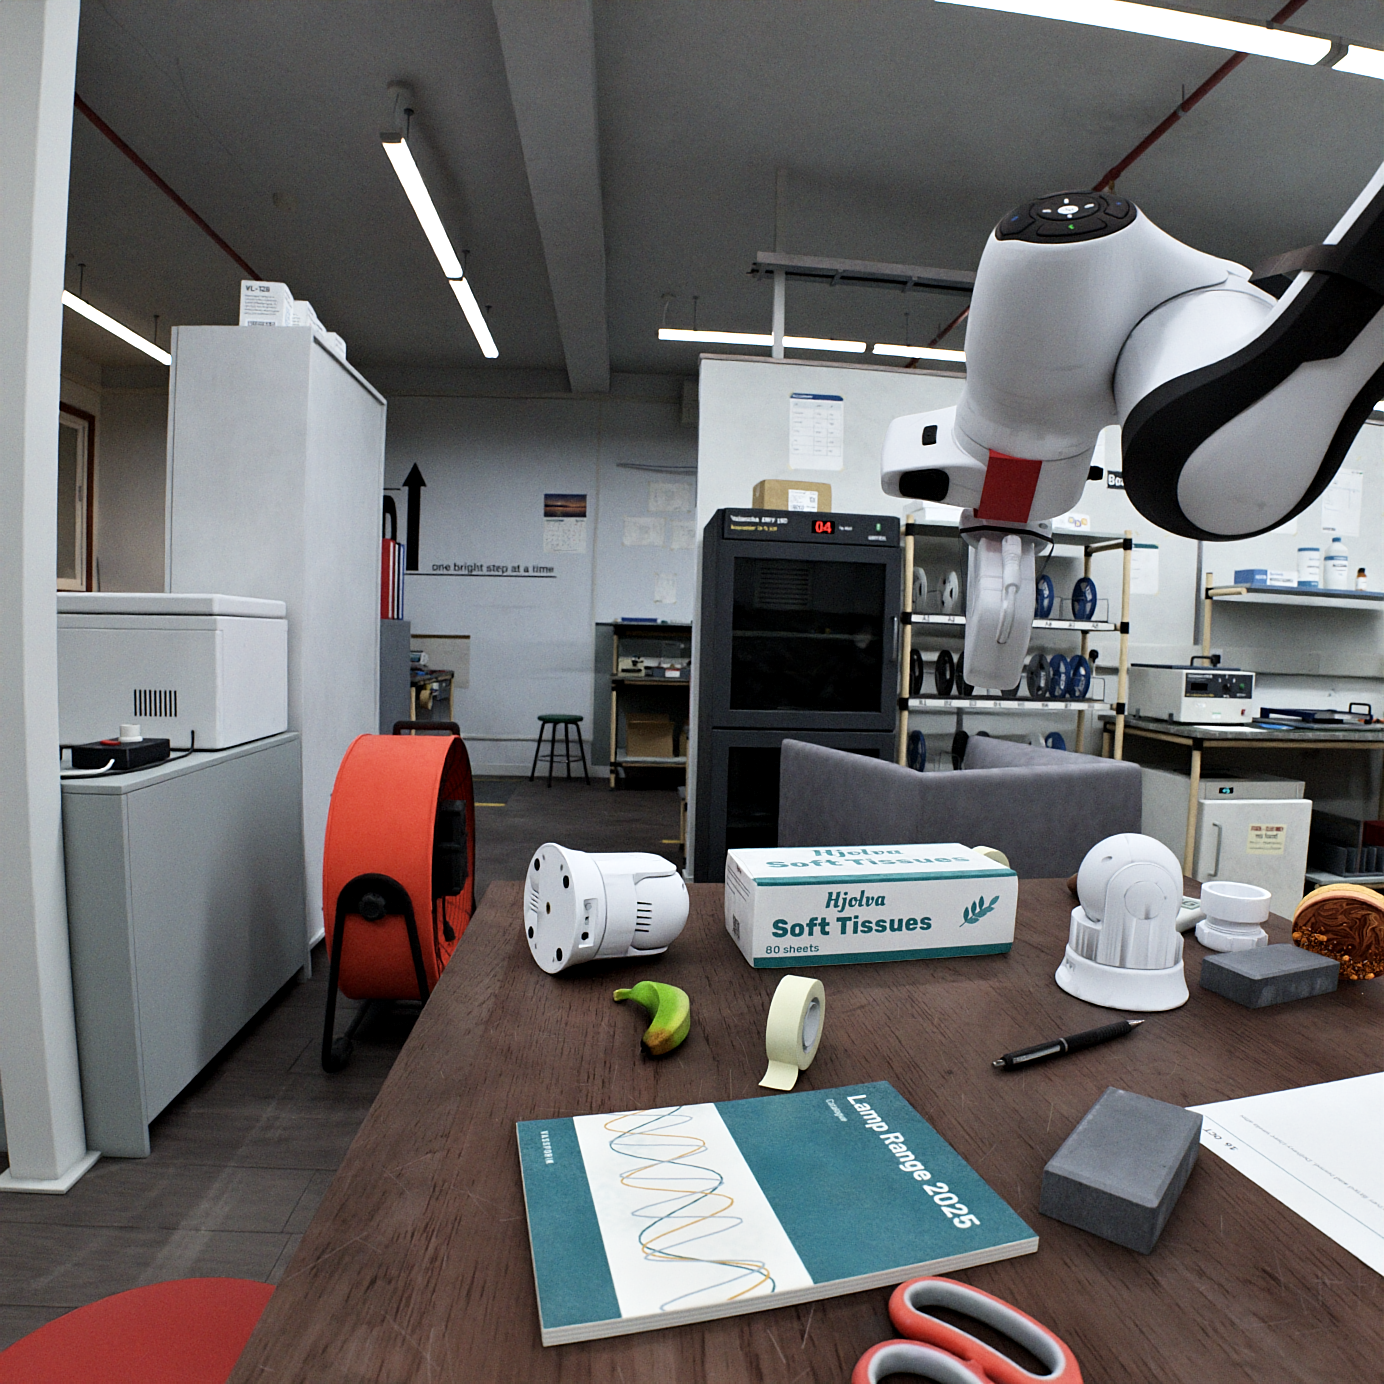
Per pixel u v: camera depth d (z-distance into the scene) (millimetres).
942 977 675
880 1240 349
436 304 4815
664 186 3468
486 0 2356
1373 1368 279
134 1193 1407
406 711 3584
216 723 1900
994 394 479
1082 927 636
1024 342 444
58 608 1848
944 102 2796
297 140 3083
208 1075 1835
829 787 2234
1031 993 640
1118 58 2492
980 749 2634
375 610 3123
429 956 1844
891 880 704
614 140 3121
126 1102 1499
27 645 1346
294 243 3975
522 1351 293
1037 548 566
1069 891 921
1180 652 3520
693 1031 572
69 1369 570
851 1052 545
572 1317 301
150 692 1880
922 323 4940
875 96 2788
